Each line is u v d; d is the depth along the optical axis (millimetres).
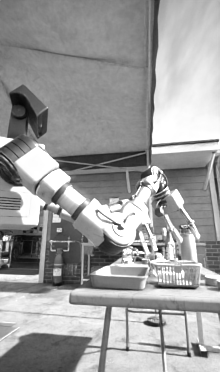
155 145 3779
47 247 4686
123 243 504
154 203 777
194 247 1127
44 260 4609
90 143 2822
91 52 1497
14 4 1366
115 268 995
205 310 603
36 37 1557
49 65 1820
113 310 2764
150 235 1038
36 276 5328
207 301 607
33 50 1684
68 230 4677
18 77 2154
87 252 3931
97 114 2385
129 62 1502
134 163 2906
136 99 1891
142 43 1337
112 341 1918
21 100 792
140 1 1107
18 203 615
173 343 1883
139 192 671
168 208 753
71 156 3109
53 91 2254
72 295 679
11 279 4917
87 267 4415
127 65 1473
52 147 2921
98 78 1741
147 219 1083
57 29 1406
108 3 1148
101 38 1362
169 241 1780
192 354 1702
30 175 511
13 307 2878
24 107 801
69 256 4523
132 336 2018
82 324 2303
